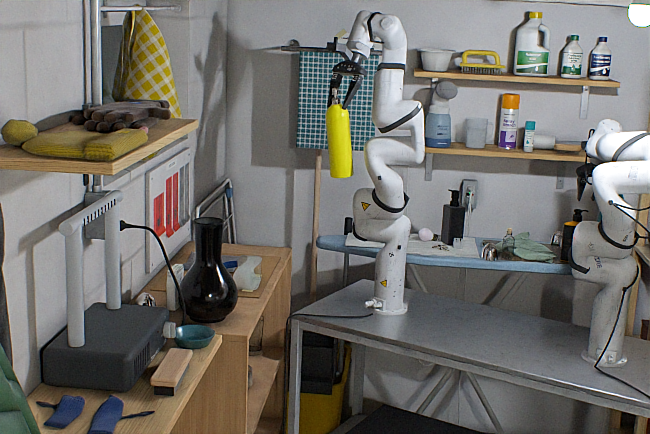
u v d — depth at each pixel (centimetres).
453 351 251.9
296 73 335.5
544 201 337.7
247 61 336.3
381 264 278.1
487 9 323.5
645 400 224.4
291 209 348.0
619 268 239.9
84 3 186.7
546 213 338.7
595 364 240.9
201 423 217.9
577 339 265.1
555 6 320.9
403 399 362.0
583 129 330.1
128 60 238.0
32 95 163.9
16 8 154.6
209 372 214.6
